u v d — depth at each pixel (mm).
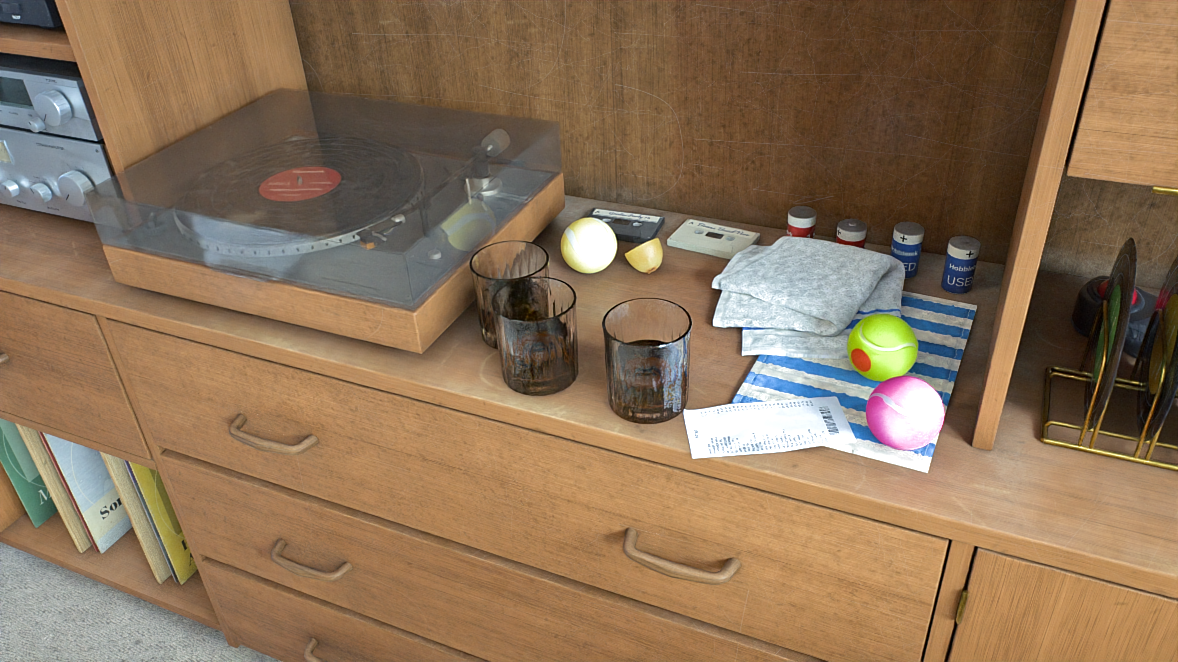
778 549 906
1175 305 825
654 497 939
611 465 941
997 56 1014
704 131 1203
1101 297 994
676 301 1101
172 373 1183
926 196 1128
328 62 1396
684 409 933
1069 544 771
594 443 931
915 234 1085
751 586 950
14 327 1286
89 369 1262
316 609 1355
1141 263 1066
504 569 1111
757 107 1157
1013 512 803
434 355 1034
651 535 971
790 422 906
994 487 828
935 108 1070
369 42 1346
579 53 1218
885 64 1067
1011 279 771
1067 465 847
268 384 1110
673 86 1188
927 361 976
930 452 863
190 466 1287
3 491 1755
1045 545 774
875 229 1178
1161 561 752
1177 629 767
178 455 1303
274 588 1376
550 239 1239
